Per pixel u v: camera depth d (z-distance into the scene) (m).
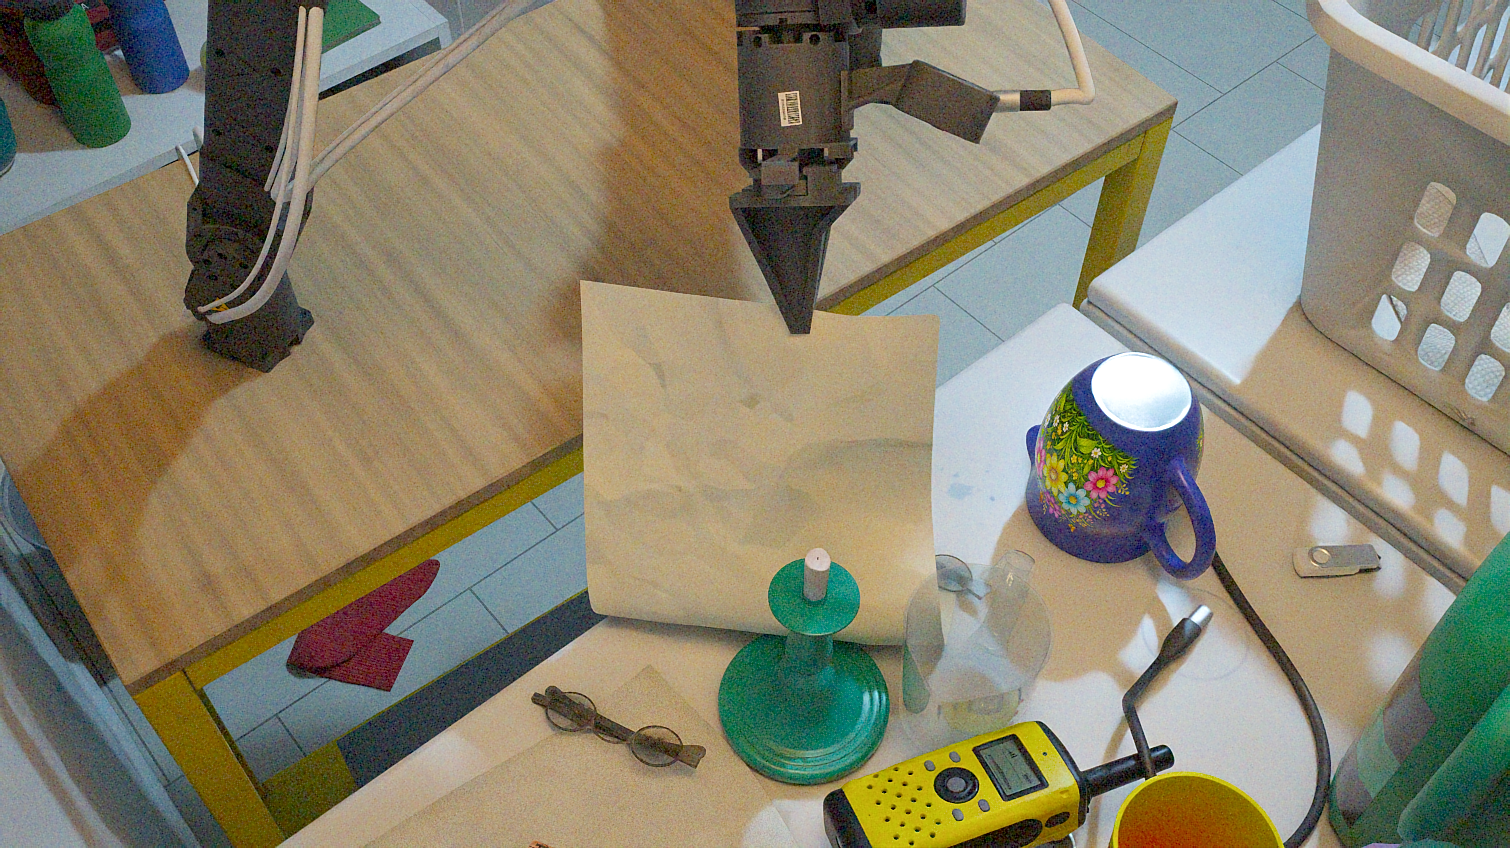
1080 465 0.883
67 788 0.809
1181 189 2.596
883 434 0.831
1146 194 1.253
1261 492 0.981
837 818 0.780
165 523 0.923
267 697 1.975
